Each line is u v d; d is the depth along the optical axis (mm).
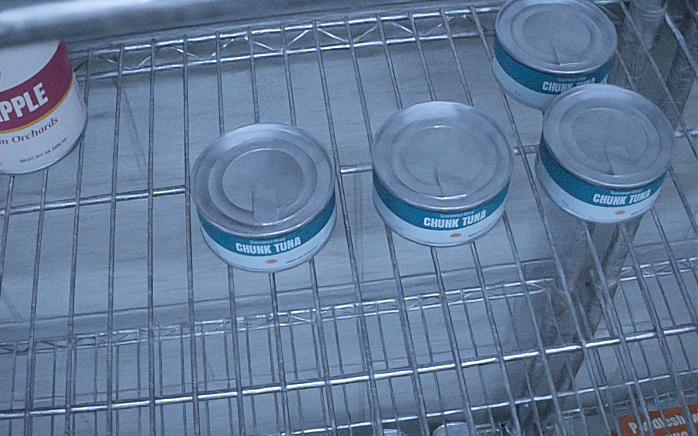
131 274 956
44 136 568
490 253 1018
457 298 1089
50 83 547
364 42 698
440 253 1003
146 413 1236
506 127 844
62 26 90
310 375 1202
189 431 1302
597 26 611
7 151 565
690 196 981
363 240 963
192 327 514
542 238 1008
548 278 1030
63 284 954
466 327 1152
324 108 791
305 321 1031
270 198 521
